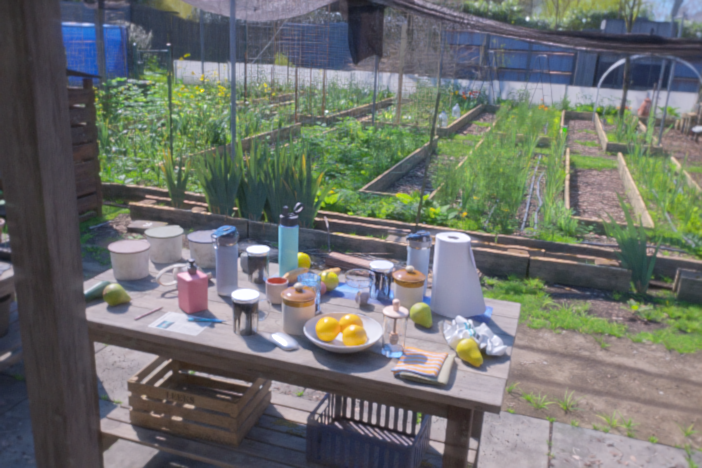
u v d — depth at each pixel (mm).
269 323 2168
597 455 2832
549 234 5690
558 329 4073
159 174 6621
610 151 10829
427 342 2089
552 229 5586
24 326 1148
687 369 3649
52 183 1073
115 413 2551
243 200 5636
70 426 1201
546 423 3055
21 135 1032
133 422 2486
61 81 1061
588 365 3627
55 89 1051
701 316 4330
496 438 2918
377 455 2362
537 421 3067
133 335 2089
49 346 1142
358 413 2632
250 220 5639
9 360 2968
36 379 1176
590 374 3532
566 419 3097
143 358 3463
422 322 2180
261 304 2315
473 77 19098
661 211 6581
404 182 7982
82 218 5659
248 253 2470
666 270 4972
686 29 19586
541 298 4470
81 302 1183
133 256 2439
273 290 2297
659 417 3152
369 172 7282
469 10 21692
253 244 5369
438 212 5777
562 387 3399
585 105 16002
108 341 2219
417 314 2176
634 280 4754
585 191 7984
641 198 7292
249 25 21205
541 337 3946
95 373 2330
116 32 13647
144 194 6296
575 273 4804
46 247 1083
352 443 2231
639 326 4185
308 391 3221
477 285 2284
